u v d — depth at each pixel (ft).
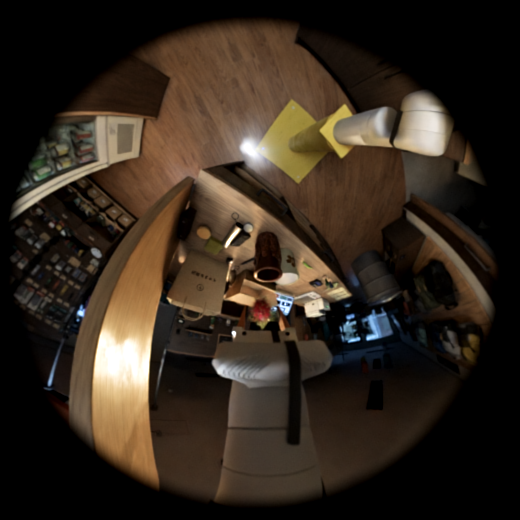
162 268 0.851
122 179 2.267
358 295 10.435
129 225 3.421
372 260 4.333
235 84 0.832
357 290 9.153
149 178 2.552
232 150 2.220
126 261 0.266
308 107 1.143
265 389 0.183
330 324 8.158
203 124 1.584
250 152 2.264
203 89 0.845
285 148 2.074
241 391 0.191
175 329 4.152
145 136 1.437
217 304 1.367
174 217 0.723
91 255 2.159
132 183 2.522
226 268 1.757
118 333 0.221
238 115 1.472
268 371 0.167
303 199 3.255
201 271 1.482
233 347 0.210
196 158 2.325
